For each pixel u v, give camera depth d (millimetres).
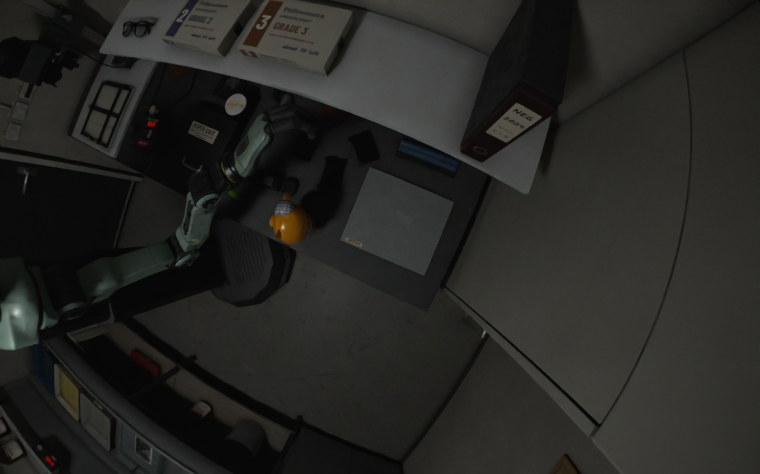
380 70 521
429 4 423
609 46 258
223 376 2038
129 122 1135
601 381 218
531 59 232
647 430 123
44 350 1317
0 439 779
